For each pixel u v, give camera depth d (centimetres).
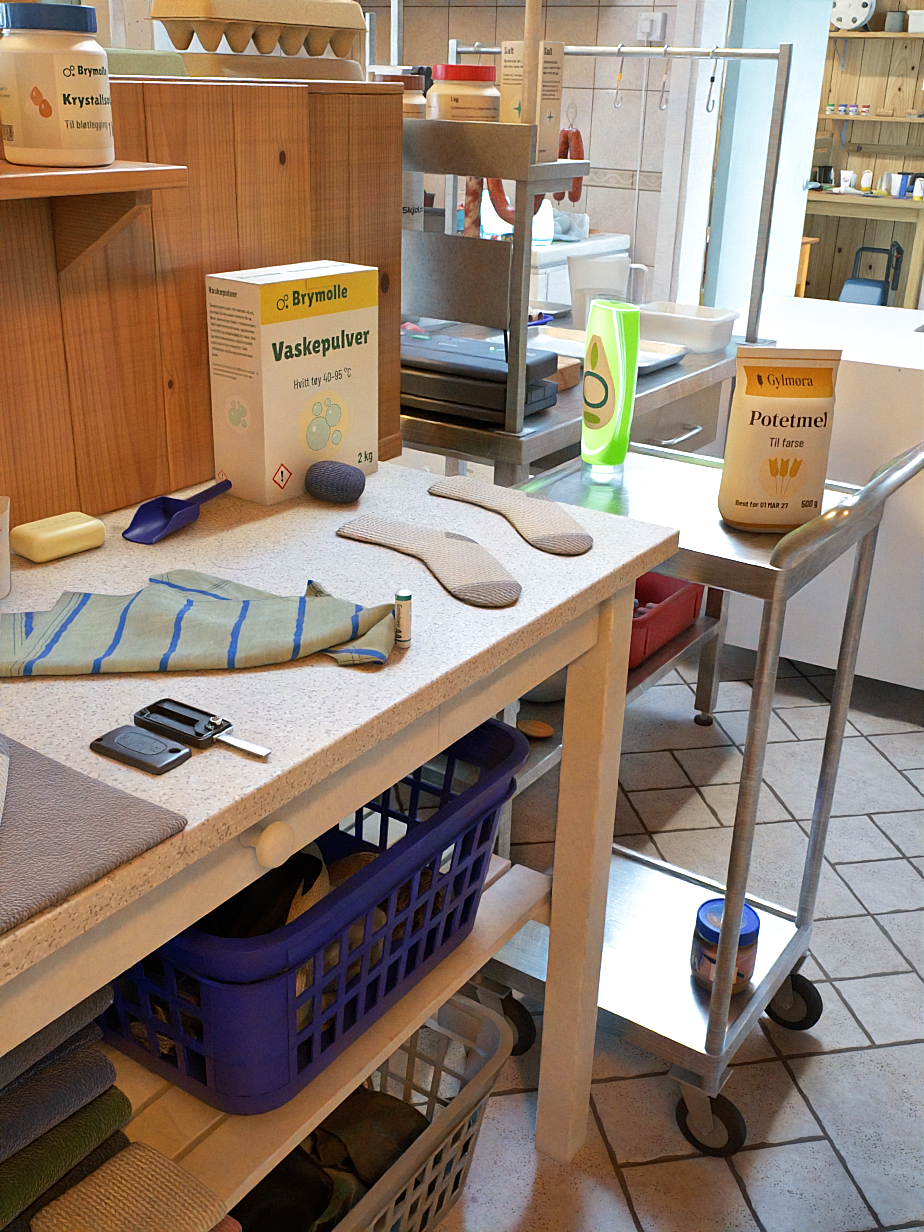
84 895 74.5
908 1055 191.4
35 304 123.9
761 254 244.4
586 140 443.9
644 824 249.3
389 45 476.1
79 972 82.5
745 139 449.8
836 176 668.5
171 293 138.2
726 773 268.4
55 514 132.3
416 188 243.0
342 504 143.4
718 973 158.6
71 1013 103.4
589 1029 163.6
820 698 302.8
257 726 94.1
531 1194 165.4
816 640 294.6
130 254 132.2
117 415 136.0
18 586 118.0
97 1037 107.9
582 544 131.1
